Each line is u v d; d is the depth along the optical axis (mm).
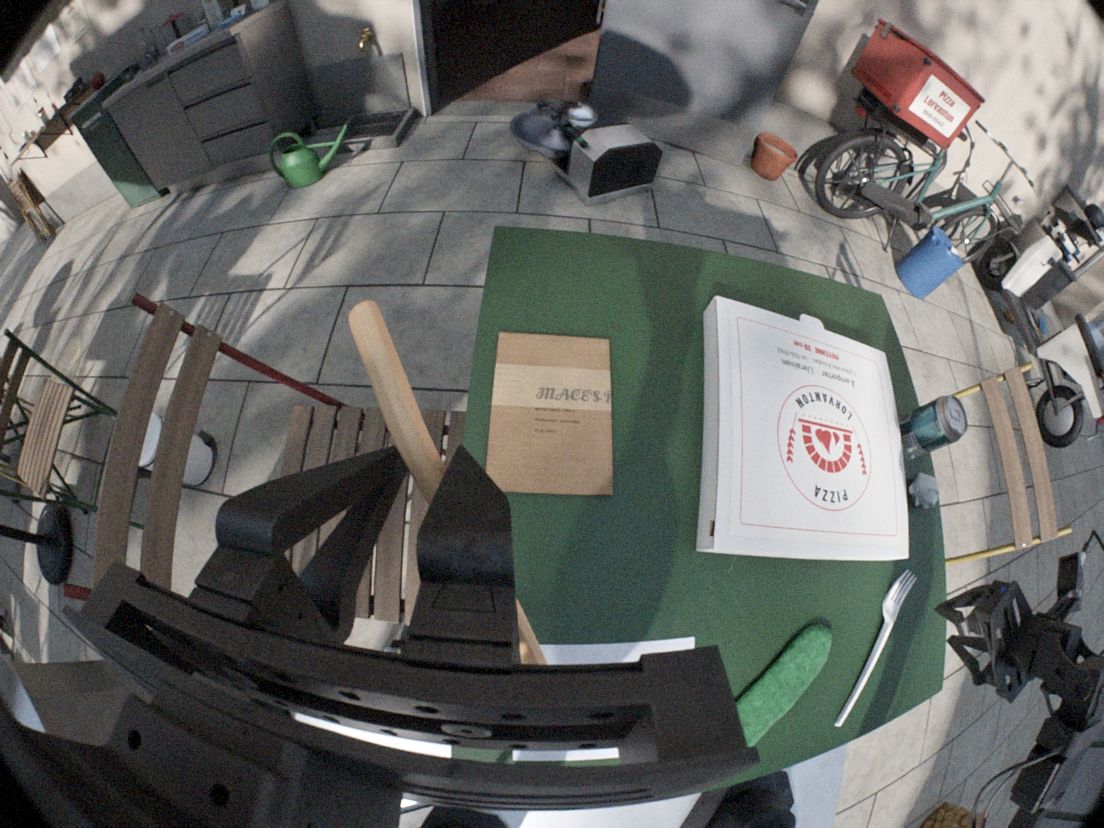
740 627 343
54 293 1095
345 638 94
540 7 2973
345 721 62
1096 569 1151
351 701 53
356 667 52
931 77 707
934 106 819
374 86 1487
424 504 592
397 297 1267
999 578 1088
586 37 2525
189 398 376
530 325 444
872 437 397
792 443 381
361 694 50
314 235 1347
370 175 1511
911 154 1223
